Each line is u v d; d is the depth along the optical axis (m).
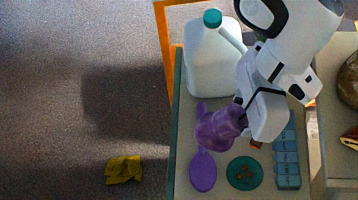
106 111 2.202
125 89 2.251
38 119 2.202
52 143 2.141
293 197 1.132
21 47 2.402
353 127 1.066
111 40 2.390
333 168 1.057
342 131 1.097
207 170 1.141
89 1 2.518
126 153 2.097
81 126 2.173
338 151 1.075
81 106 2.222
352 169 1.053
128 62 2.322
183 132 1.229
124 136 2.136
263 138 0.874
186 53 1.135
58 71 2.321
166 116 2.172
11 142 2.155
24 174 2.078
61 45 2.394
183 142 1.216
